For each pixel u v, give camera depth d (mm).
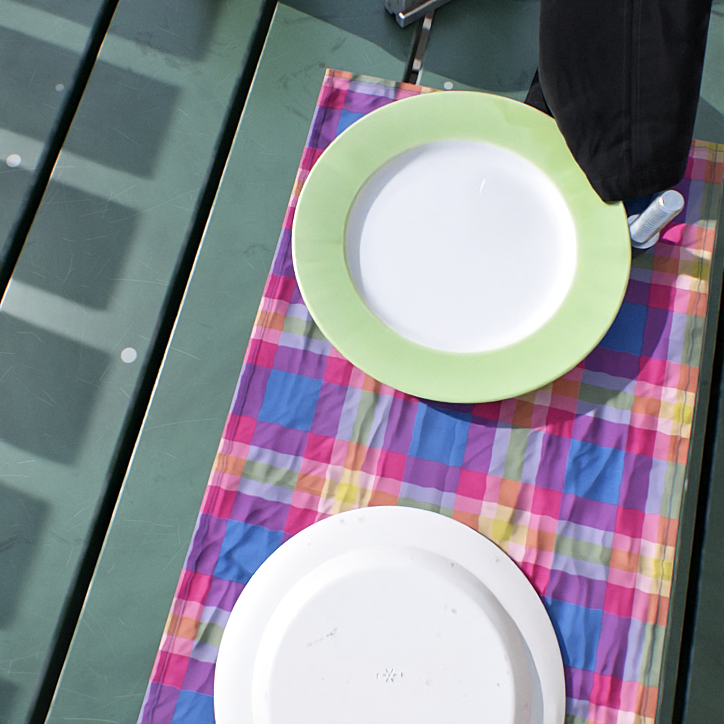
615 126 409
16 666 384
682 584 665
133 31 489
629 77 380
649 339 427
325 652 361
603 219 424
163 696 378
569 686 377
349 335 406
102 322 434
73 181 460
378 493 405
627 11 349
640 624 385
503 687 356
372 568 372
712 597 662
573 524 399
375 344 407
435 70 479
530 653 372
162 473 410
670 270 439
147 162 463
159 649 384
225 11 493
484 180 447
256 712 361
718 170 456
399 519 394
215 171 472
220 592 392
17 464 412
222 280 441
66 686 381
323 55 483
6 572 397
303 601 369
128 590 393
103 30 503
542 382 395
